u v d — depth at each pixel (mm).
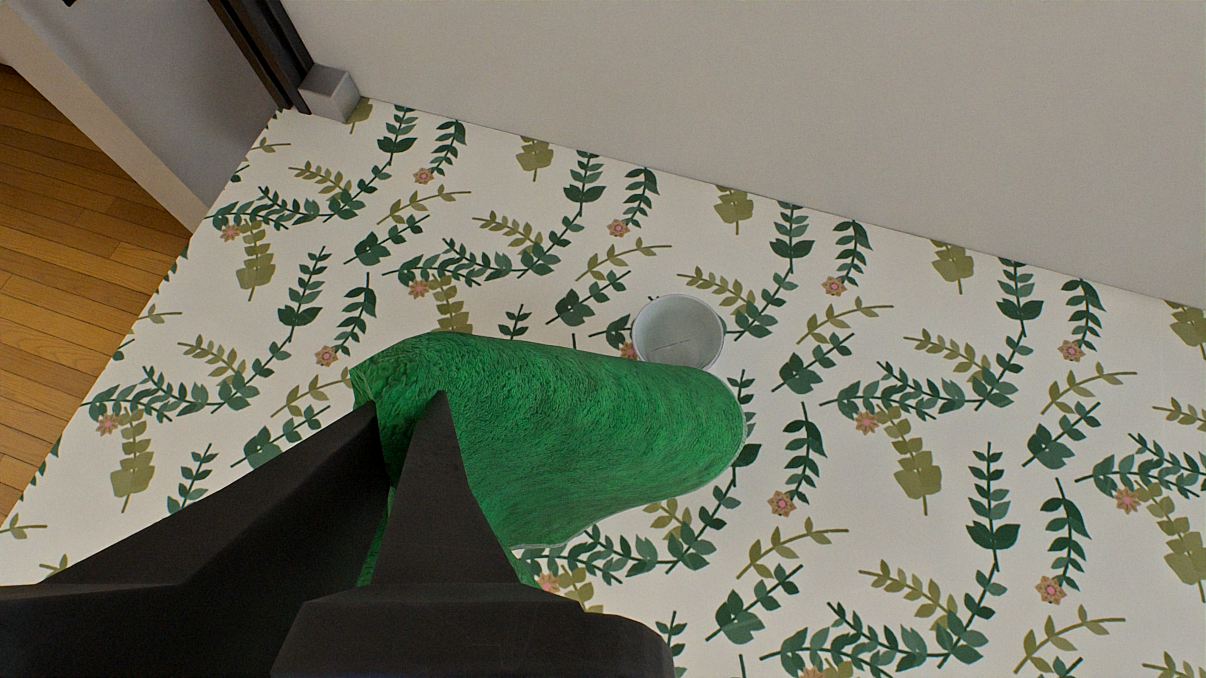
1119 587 480
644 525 510
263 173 655
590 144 637
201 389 567
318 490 97
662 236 610
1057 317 564
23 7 712
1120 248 532
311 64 659
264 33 590
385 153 659
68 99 855
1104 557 488
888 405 540
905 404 539
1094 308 566
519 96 609
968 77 443
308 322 589
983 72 436
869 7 422
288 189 646
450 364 131
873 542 499
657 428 224
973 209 548
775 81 499
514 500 244
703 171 618
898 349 558
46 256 1692
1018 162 491
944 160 512
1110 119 435
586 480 235
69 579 72
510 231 618
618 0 480
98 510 530
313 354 576
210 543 79
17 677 54
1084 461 516
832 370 553
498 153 653
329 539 101
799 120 525
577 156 648
